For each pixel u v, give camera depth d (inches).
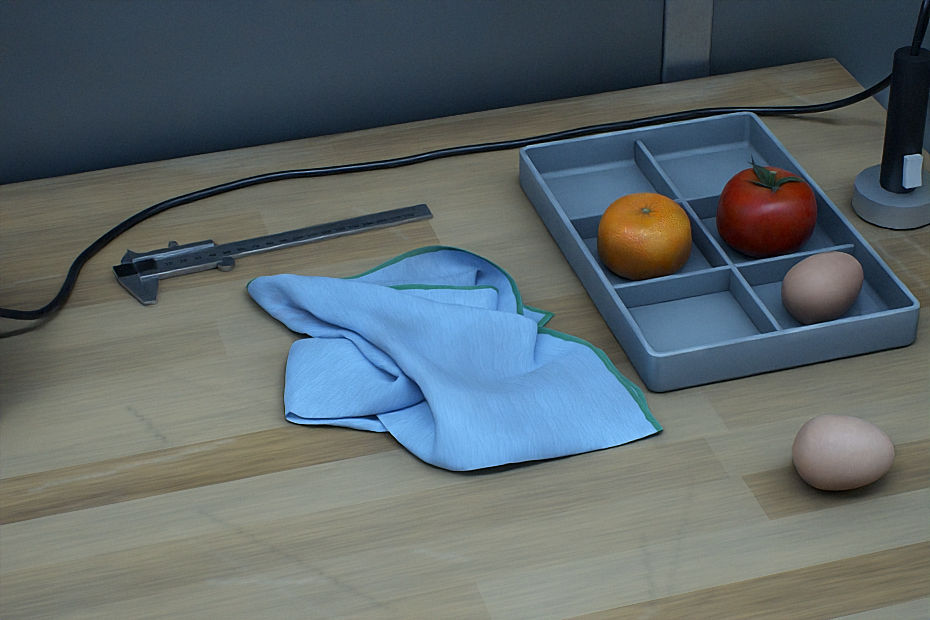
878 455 43.97
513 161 57.40
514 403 46.03
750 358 48.13
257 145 59.21
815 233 53.63
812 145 57.91
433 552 43.36
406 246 53.69
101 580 42.77
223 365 49.26
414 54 59.06
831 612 41.60
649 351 47.46
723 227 52.22
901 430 46.69
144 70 56.87
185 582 42.67
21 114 56.52
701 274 50.84
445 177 56.70
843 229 52.31
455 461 45.31
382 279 51.73
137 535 43.97
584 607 41.84
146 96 57.33
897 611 41.60
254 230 54.49
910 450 46.06
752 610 41.69
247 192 56.18
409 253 52.21
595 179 56.17
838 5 62.38
